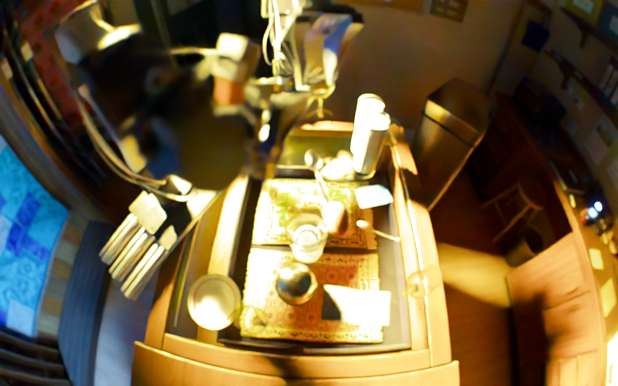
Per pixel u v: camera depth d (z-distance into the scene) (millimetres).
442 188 1069
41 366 428
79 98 217
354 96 1737
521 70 1273
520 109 1161
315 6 231
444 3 1037
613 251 471
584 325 421
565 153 926
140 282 394
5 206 521
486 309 1115
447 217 1533
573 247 634
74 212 1191
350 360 347
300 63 298
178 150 124
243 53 185
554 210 1091
